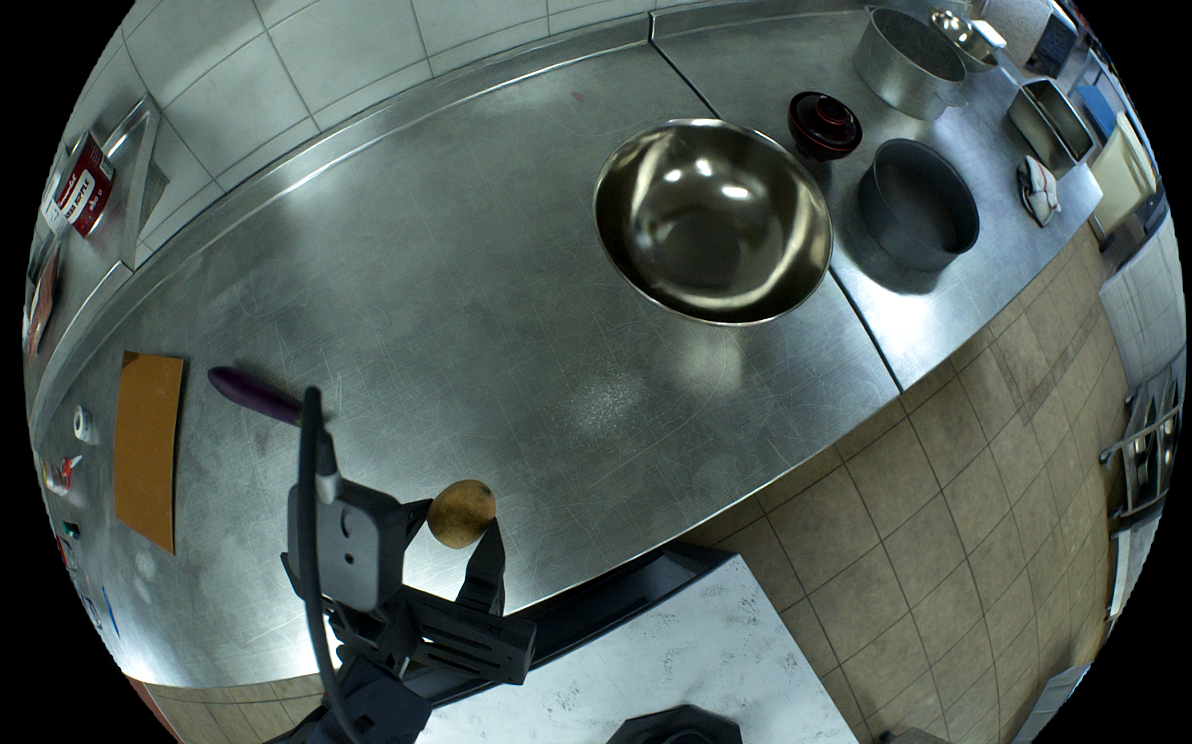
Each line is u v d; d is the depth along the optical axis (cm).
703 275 67.0
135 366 60.2
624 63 80.3
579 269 67.6
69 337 30.5
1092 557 128.5
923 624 130.0
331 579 17.3
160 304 65.8
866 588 135.7
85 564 46.0
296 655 50.1
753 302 64.3
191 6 31.9
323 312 65.4
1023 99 74.7
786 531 142.3
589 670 58.4
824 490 146.1
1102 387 156.2
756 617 60.7
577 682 57.8
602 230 60.3
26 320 24.9
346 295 66.3
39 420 49.2
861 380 63.5
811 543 141.0
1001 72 91.5
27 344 28.0
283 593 53.0
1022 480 144.5
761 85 79.6
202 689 109.9
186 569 52.1
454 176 72.3
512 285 66.8
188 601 50.3
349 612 18.6
